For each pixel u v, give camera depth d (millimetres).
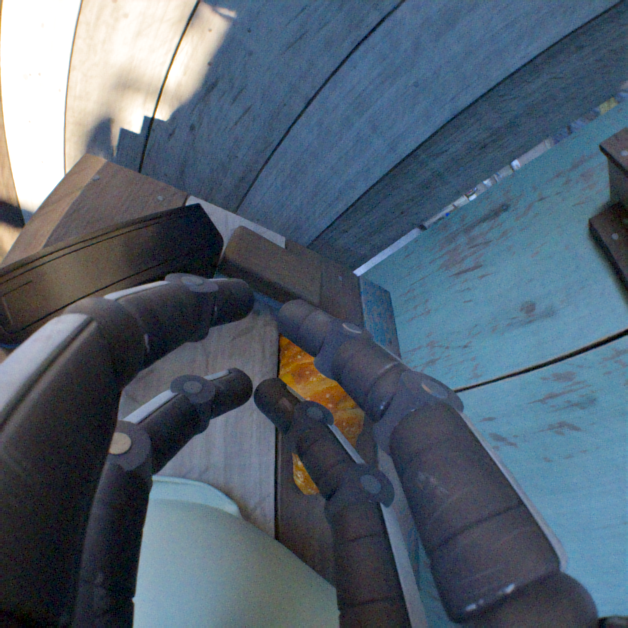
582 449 153
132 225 137
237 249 205
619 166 110
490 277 280
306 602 66
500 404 234
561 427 176
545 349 209
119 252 127
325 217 378
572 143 200
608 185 165
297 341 90
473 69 176
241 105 226
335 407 186
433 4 127
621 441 125
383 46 171
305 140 269
